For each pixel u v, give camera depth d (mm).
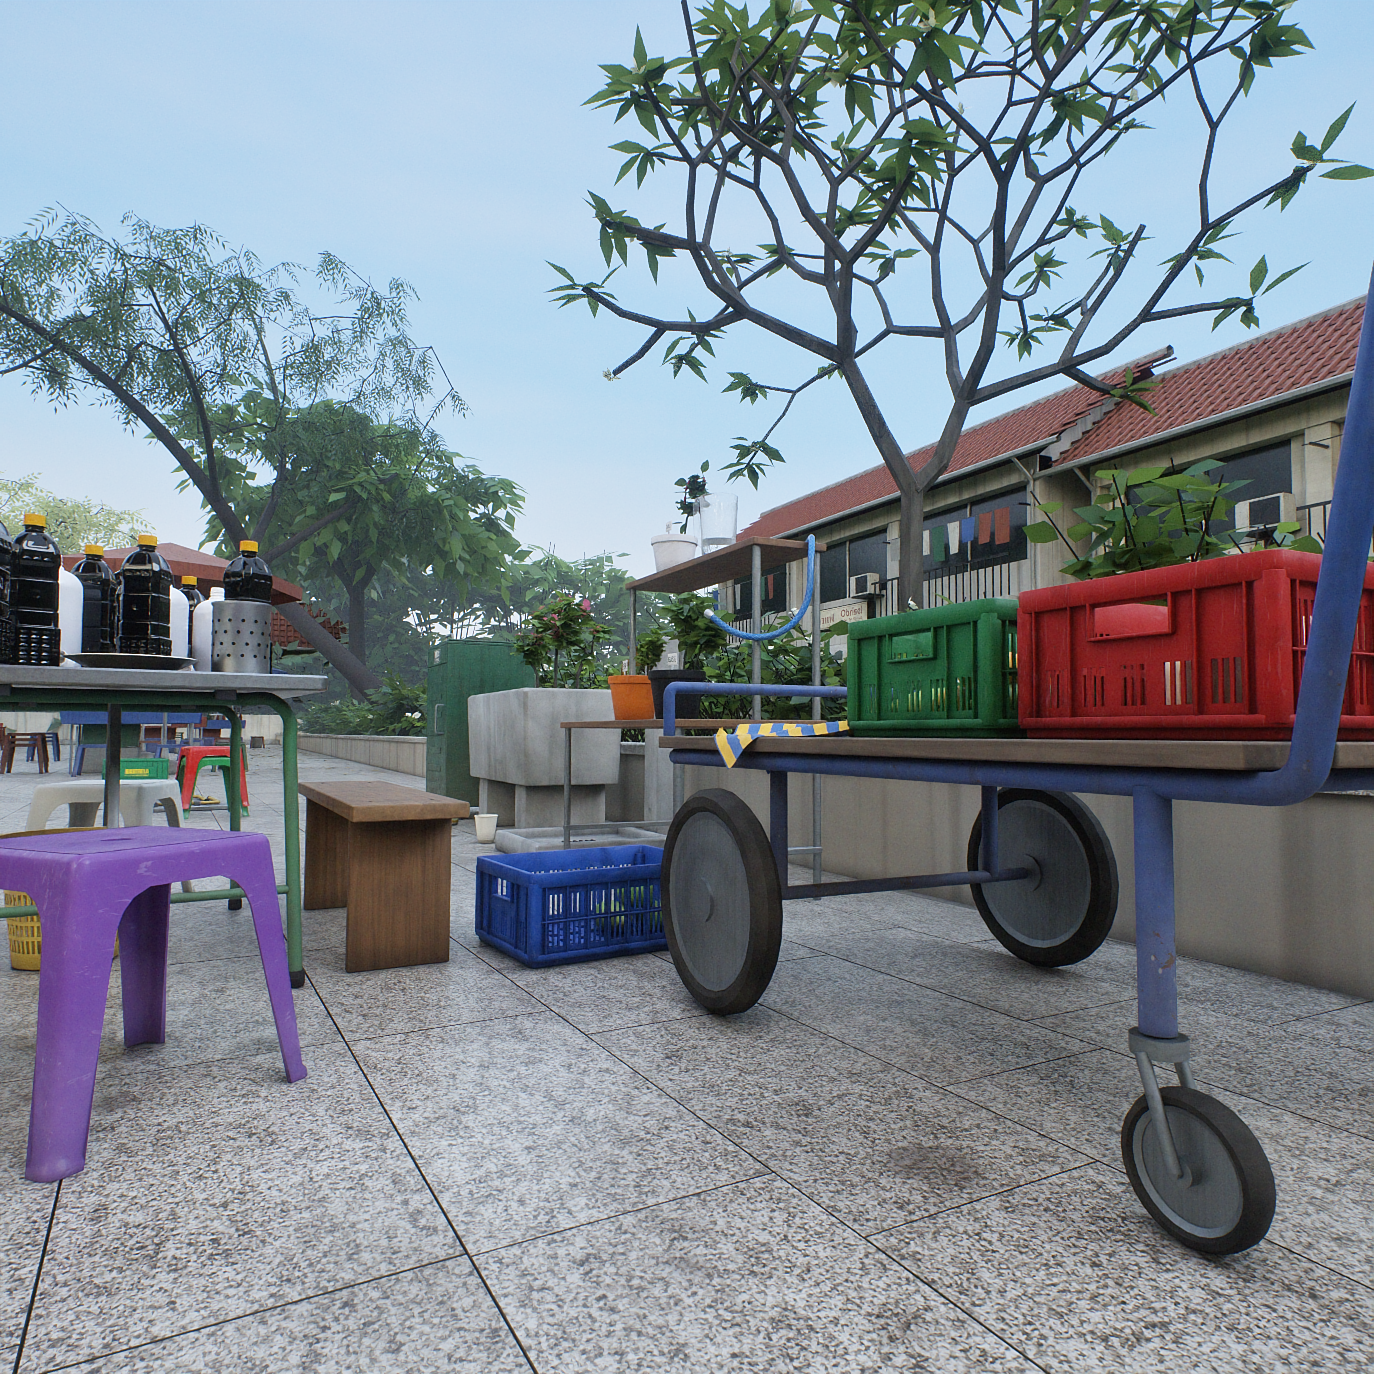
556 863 2011
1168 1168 777
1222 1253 756
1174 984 811
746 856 1311
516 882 1730
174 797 2417
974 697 1142
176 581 10341
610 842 3076
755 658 2330
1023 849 1738
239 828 2234
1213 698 902
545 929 1683
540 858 1992
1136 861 828
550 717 3622
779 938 1294
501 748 3881
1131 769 842
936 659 1213
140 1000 1275
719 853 1394
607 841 3075
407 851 1701
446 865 1734
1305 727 703
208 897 1507
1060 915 1666
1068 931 1651
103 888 967
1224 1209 759
